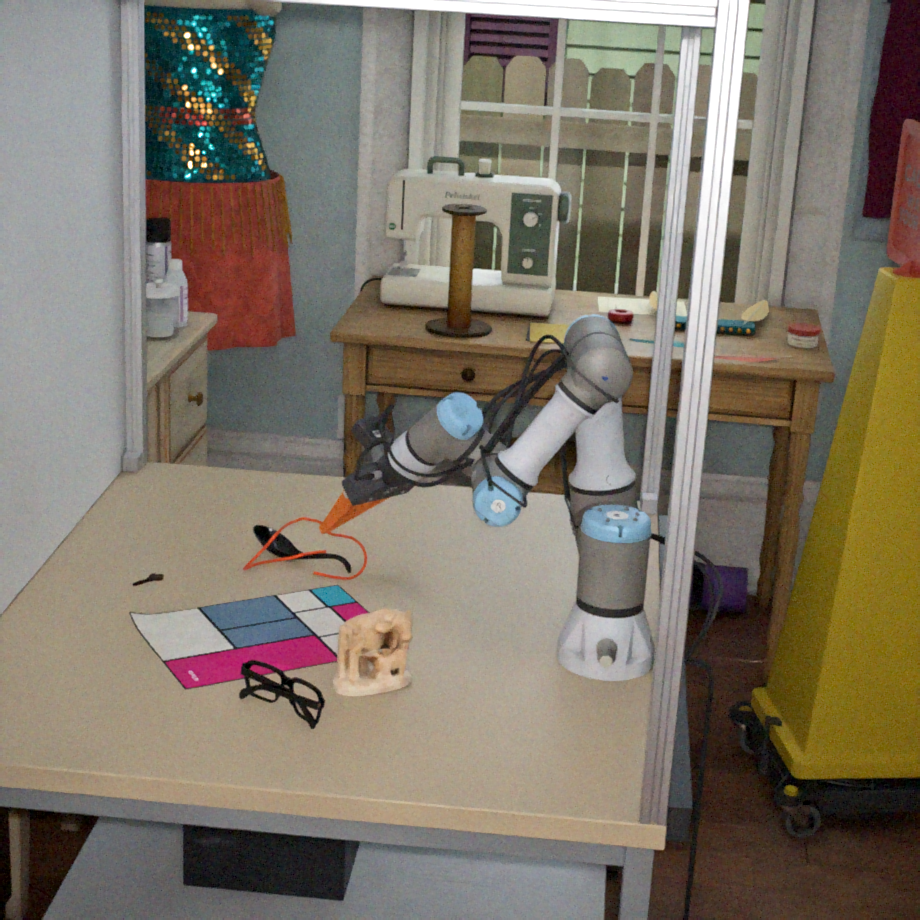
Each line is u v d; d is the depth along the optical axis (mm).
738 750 3583
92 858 2681
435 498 2877
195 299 3836
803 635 3325
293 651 2310
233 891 2616
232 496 2840
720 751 3575
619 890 3078
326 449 4384
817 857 3212
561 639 2316
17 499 2404
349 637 2189
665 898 3062
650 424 2837
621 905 1990
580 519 2337
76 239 2577
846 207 4046
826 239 4061
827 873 3162
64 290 2539
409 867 2701
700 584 4178
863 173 3857
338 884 2596
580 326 2303
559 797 1989
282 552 2590
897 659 3233
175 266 3541
